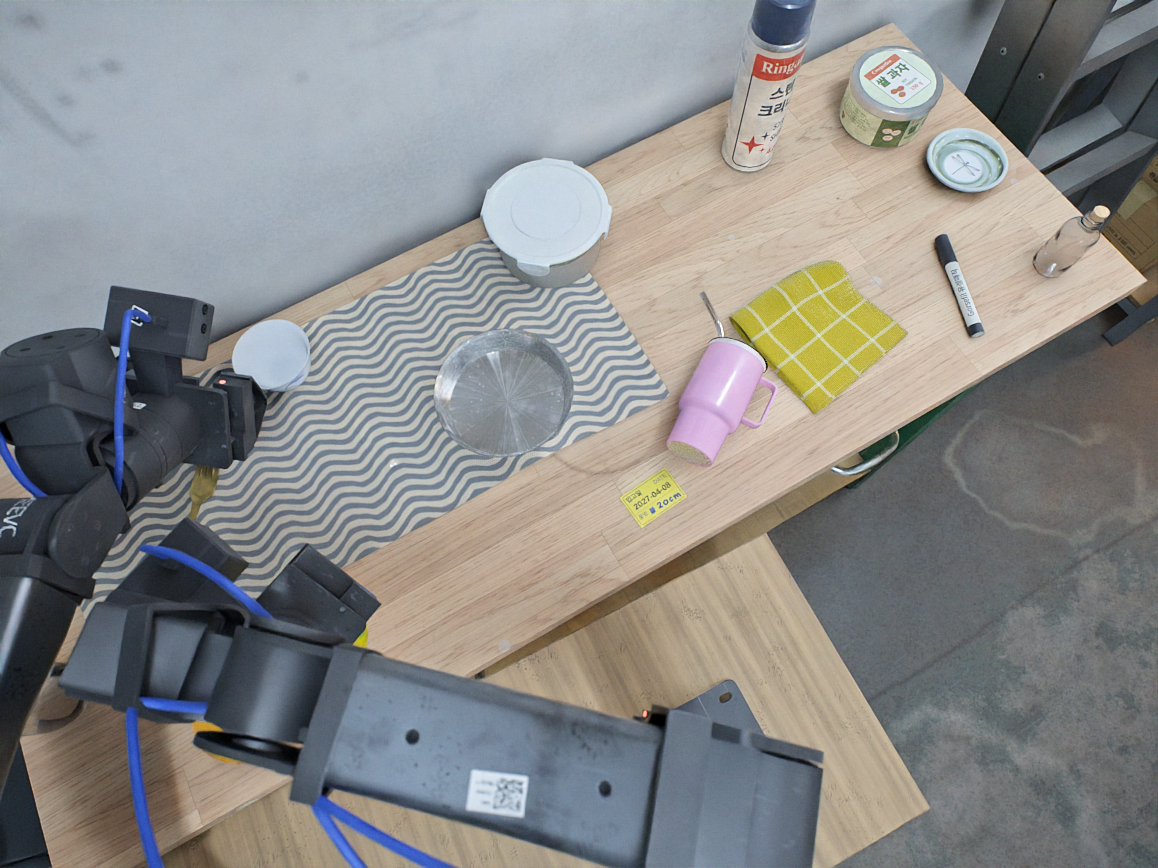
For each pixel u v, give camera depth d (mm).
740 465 787
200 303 563
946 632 1562
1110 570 1600
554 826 316
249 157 688
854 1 950
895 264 871
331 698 335
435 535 768
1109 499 1655
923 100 876
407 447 802
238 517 779
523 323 854
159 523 779
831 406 809
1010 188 906
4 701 393
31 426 469
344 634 528
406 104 728
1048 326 837
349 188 782
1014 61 980
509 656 1413
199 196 696
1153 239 1600
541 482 786
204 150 658
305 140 704
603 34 782
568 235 809
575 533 765
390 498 780
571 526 768
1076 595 1582
